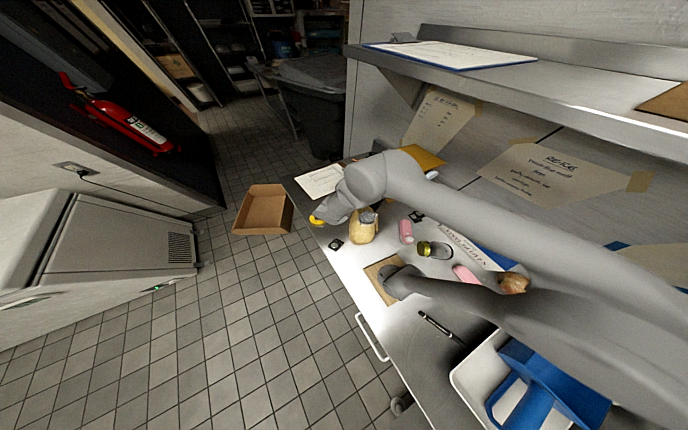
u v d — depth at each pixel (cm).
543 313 10.0
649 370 7.1
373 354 97.2
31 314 70.2
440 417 34.0
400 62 29.6
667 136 13.9
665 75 22.3
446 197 12.2
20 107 57.6
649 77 23.3
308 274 125.3
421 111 56.3
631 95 18.6
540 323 9.6
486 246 10.8
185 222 139.2
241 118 288.9
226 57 299.7
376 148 87.9
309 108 139.5
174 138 150.4
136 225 99.4
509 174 44.8
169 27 245.4
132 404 84.4
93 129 79.0
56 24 98.9
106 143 81.0
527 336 10.8
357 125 95.1
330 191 73.3
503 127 40.7
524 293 12.1
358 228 44.5
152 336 101.5
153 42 224.0
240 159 214.7
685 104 14.0
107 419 81.4
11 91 58.1
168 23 242.0
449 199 12.0
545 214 43.3
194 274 117.2
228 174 196.1
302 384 89.3
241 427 80.2
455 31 37.5
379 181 15.2
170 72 247.9
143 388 87.9
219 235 145.3
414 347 40.8
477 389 36.2
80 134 71.5
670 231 29.3
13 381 89.1
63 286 62.0
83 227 76.2
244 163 209.5
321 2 283.3
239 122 279.4
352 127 101.0
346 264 53.5
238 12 260.3
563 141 33.9
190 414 82.6
